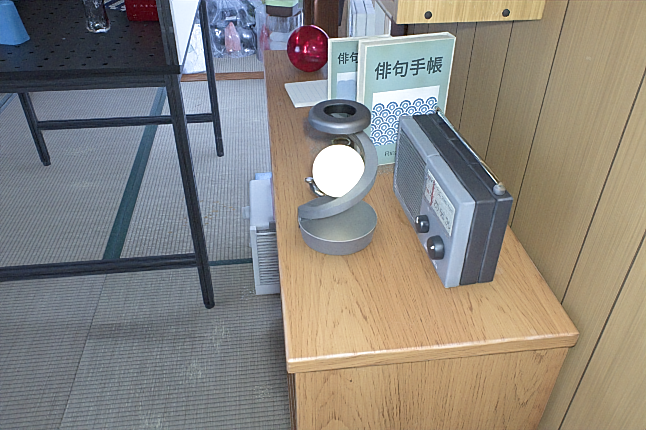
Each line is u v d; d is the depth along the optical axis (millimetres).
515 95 698
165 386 1553
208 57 2352
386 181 804
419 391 603
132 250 2048
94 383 1560
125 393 1533
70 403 1505
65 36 1482
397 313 587
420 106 801
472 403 629
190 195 1548
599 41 518
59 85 1318
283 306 595
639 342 489
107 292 1863
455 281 614
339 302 600
